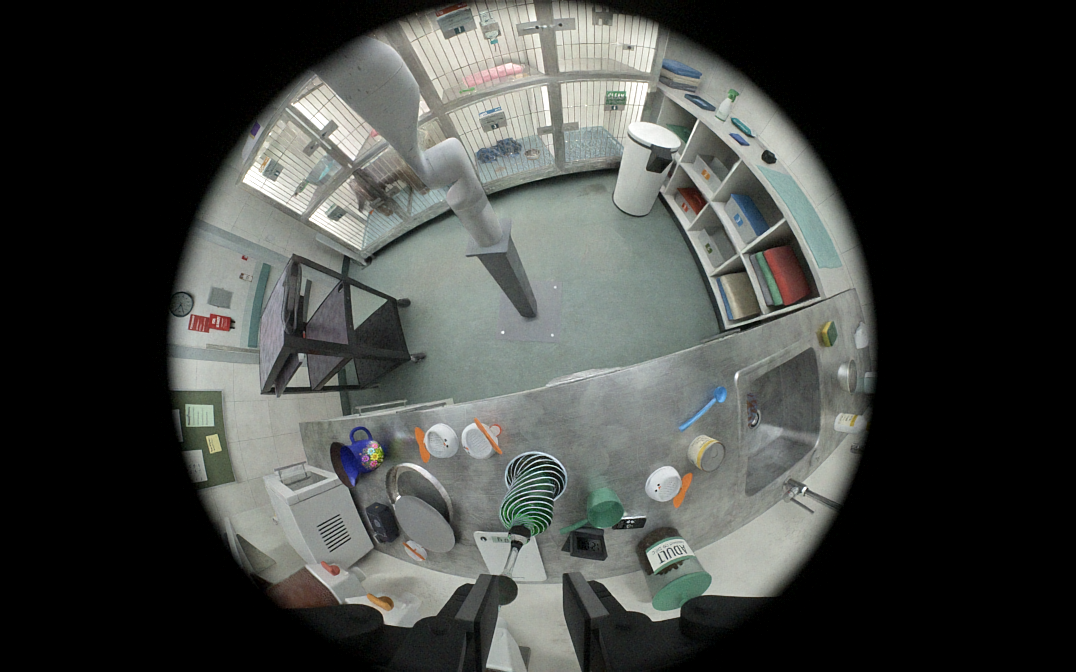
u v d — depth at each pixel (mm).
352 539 400
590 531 341
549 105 688
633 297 1249
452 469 440
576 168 1248
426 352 1512
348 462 396
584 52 455
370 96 78
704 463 280
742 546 194
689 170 763
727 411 323
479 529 411
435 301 1540
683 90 410
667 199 1126
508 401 429
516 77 535
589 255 1334
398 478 471
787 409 357
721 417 325
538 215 1443
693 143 597
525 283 935
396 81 77
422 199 1545
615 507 344
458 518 425
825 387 209
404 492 463
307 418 1148
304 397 1172
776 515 190
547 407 413
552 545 372
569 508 378
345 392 1664
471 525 416
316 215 977
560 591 318
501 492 412
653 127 619
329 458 552
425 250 1629
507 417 426
